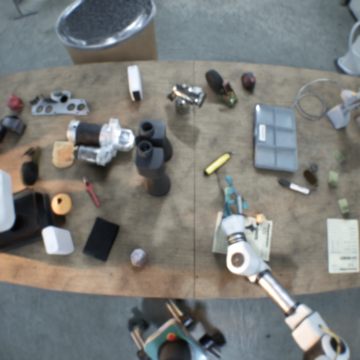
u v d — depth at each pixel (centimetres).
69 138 91.5
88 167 97.3
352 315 153.3
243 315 156.6
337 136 102.0
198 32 233.6
